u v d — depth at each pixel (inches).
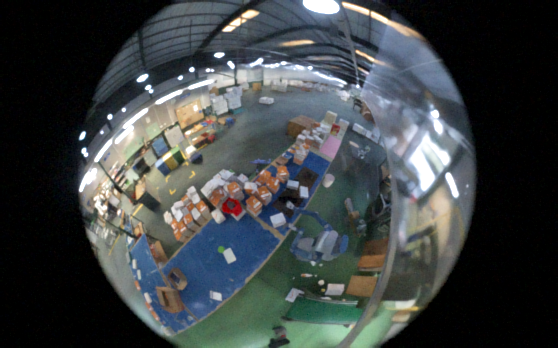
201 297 32.98
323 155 132.05
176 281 32.31
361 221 87.09
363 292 41.66
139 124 90.97
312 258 48.55
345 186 140.59
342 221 108.26
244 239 68.30
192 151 148.31
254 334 25.78
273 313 46.26
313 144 139.83
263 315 44.05
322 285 64.81
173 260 44.88
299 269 77.09
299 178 106.42
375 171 167.02
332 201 125.01
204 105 204.53
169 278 30.87
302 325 35.09
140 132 99.95
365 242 89.20
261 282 67.61
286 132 207.42
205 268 49.39
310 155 129.76
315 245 53.54
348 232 99.36
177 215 68.95
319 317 28.11
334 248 47.51
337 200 126.03
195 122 209.58
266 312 46.68
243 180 104.83
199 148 174.16
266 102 326.42
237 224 74.82
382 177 158.36
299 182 103.40
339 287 60.00
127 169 83.89
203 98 191.44
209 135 188.13
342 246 43.12
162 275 31.88
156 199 91.75
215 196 82.73
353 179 149.93
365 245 85.81
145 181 81.38
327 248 48.02
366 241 88.88
